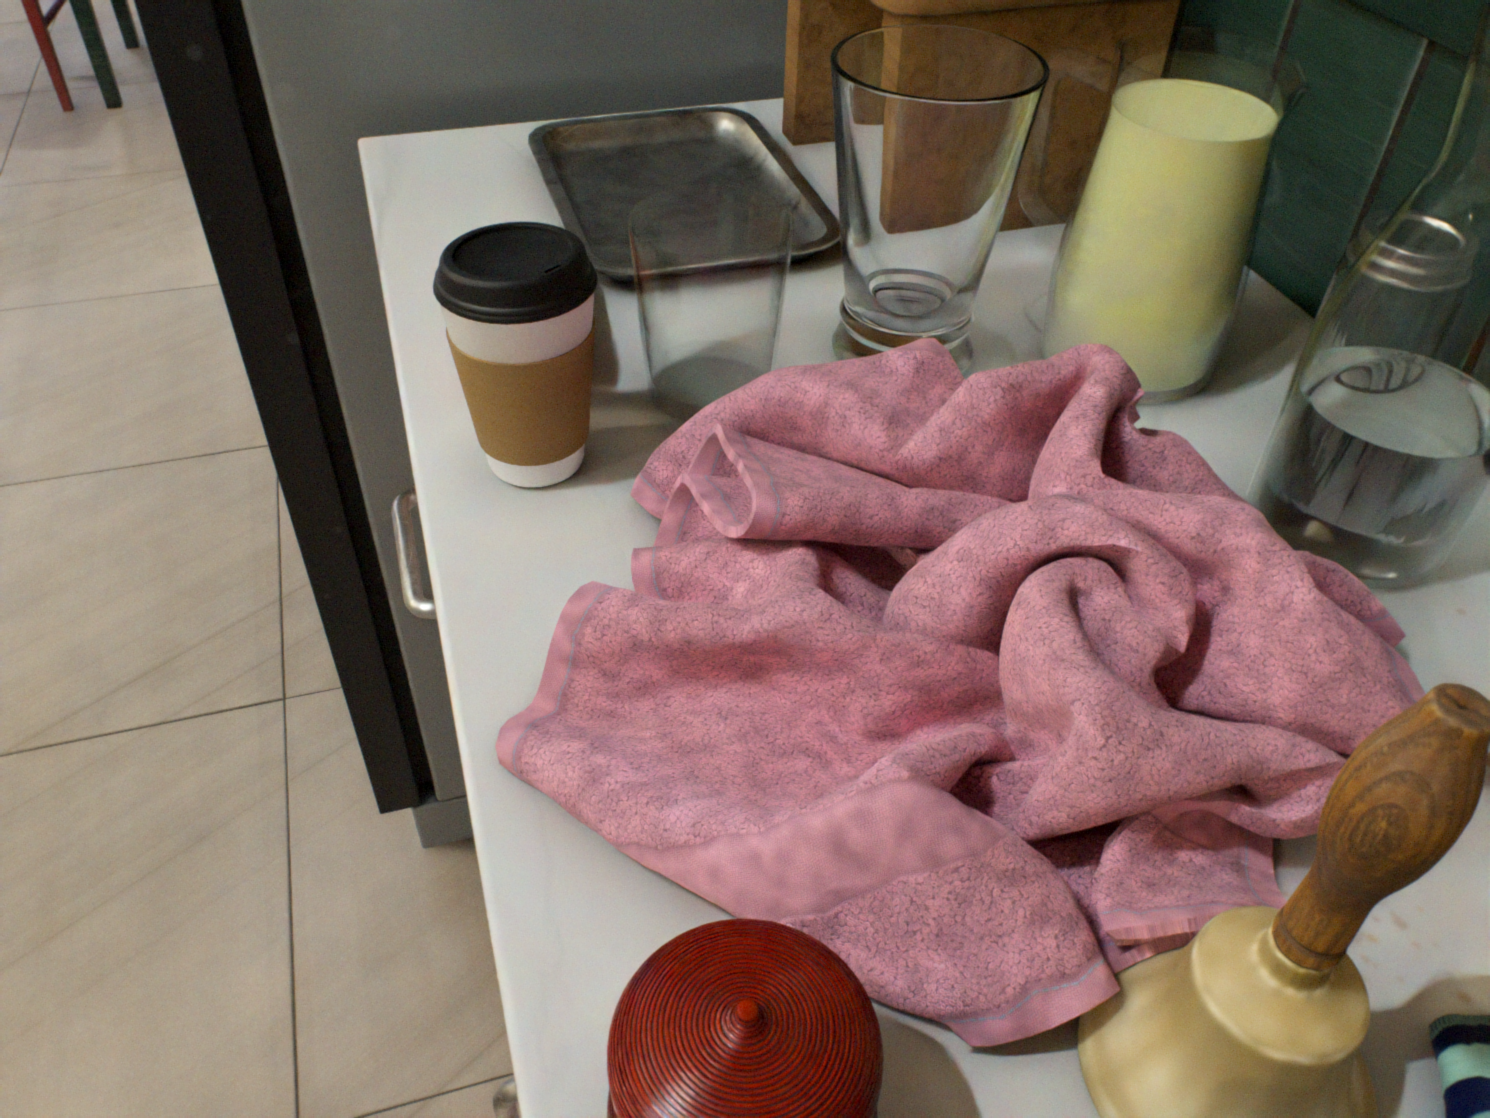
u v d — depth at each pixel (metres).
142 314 2.347
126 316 2.340
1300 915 0.284
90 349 2.248
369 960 1.332
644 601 0.417
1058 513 0.414
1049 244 0.723
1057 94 0.684
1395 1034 0.352
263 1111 1.205
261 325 0.924
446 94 0.853
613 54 0.870
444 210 0.738
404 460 1.044
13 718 1.578
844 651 0.404
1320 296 0.672
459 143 0.814
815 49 0.784
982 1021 0.337
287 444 0.999
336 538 1.076
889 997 0.344
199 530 1.869
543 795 0.409
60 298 2.385
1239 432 0.581
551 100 0.878
